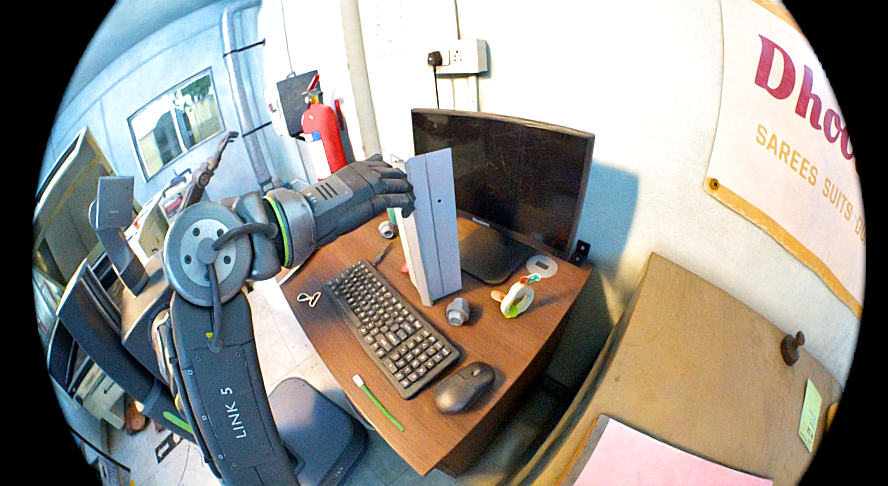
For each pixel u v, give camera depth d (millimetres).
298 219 173
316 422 782
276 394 857
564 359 892
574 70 399
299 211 174
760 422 128
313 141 889
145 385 214
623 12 253
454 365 446
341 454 695
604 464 191
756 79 129
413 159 372
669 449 174
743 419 154
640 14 233
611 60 334
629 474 171
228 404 114
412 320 498
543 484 201
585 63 374
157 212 986
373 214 225
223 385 115
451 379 392
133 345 191
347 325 527
